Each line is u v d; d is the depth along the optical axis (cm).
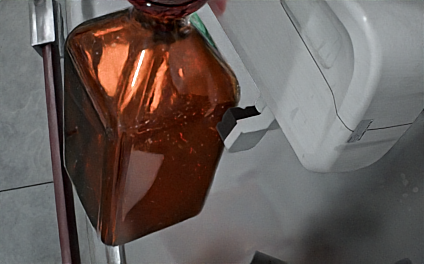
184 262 59.1
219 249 59.0
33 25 68.2
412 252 56.8
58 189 64.2
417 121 59.5
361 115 28.7
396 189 58.3
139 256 59.7
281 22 32.0
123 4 65.9
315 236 58.2
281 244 58.4
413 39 28.4
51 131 65.8
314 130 31.0
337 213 58.5
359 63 27.8
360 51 27.7
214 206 59.9
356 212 58.3
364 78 27.8
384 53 27.4
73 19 65.0
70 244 63.0
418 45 28.6
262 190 59.8
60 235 63.1
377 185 58.6
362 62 27.7
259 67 33.3
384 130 30.5
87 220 60.1
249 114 37.2
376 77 27.6
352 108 28.7
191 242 59.4
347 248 57.6
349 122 29.0
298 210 59.0
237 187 60.1
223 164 60.8
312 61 30.8
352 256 57.4
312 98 31.0
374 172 58.9
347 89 28.6
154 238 59.9
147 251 59.7
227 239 59.1
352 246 57.6
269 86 32.9
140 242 60.0
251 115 37.2
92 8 66.1
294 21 31.4
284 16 31.8
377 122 29.7
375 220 57.9
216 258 58.8
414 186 58.2
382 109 29.1
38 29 68.0
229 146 37.1
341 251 57.6
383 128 30.3
